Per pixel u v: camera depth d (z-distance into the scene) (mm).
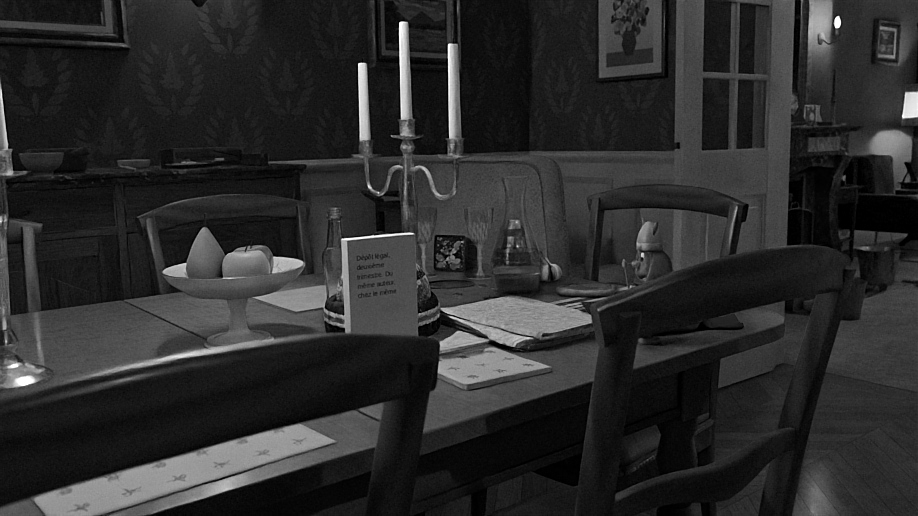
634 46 4024
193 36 3434
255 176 3084
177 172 2876
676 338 1278
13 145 3049
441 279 1856
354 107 3958
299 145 3792
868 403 3178
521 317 1321
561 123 4493
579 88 4362
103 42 3182
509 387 1048
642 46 3986
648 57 3966
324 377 562
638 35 3997
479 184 2748
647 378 1139
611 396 814
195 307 1603
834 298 1027
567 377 1086
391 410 656
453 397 1013
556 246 2648
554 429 1146
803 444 1089
